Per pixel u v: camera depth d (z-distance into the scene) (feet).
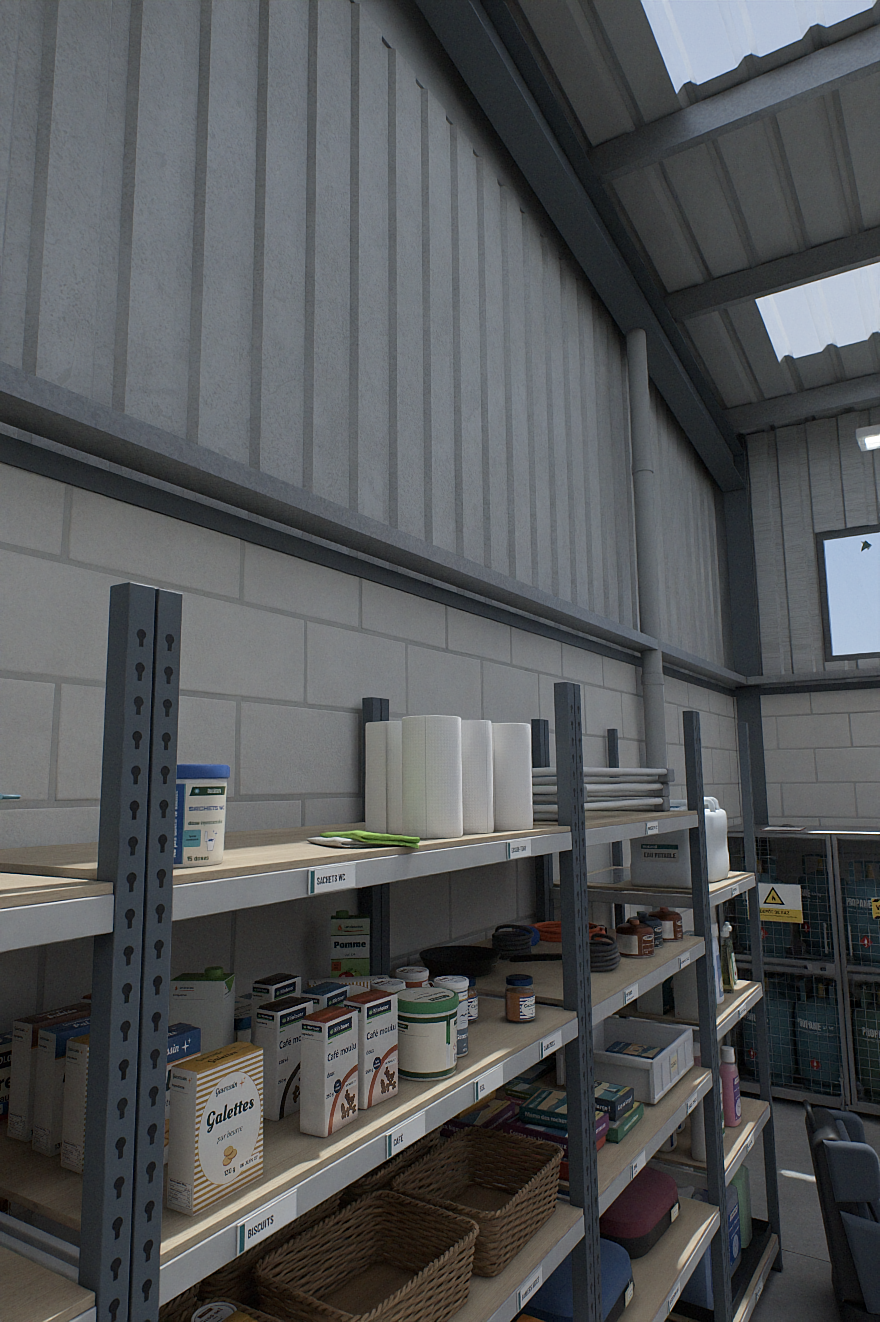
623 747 13.061
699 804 9.117
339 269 8.113
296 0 7.907
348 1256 5.055
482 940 8.970
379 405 8.489
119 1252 2.835
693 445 19.161
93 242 5.738
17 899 2.658
